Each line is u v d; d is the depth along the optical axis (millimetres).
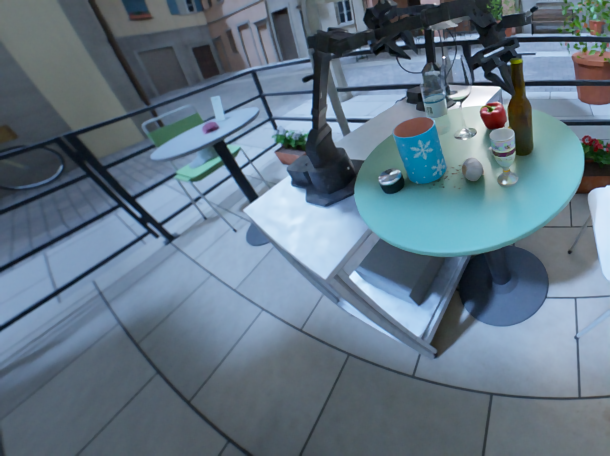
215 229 790
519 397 494
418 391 470
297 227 382
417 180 474
